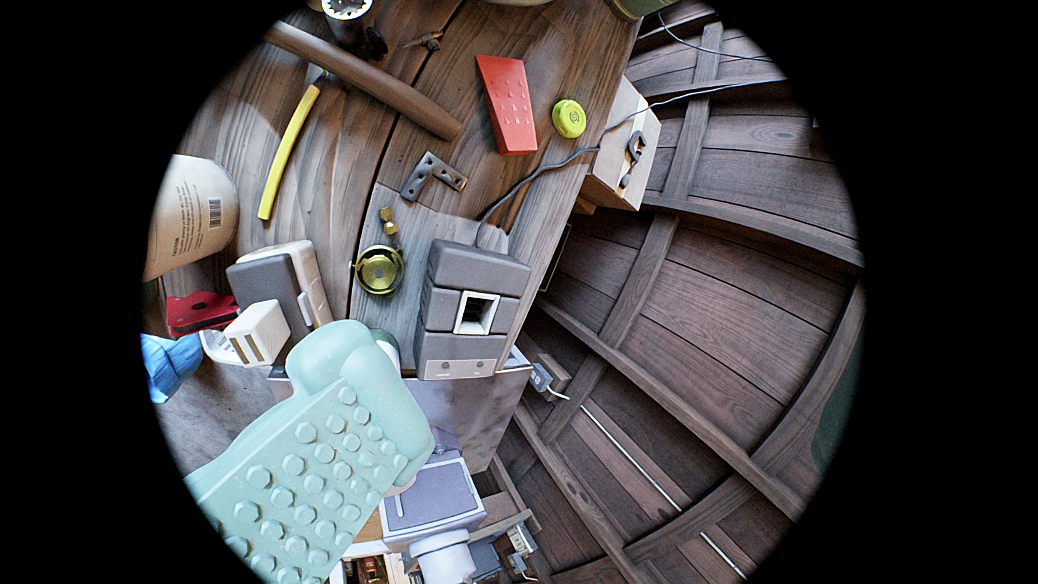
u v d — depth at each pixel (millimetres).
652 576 355
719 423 419
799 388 249
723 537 266
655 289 689
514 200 277
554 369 957
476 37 146
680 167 569
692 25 352
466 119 199
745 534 223
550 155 266
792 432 223
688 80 497
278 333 129
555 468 821
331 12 58
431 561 212
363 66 106
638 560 406
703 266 542
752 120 330
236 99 70
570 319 943
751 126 340
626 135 454
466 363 273
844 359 151
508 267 238
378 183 195
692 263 576
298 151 135
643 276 695
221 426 626
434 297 214
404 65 138
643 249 702
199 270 113
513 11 136
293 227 166
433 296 214
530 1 115
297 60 84
